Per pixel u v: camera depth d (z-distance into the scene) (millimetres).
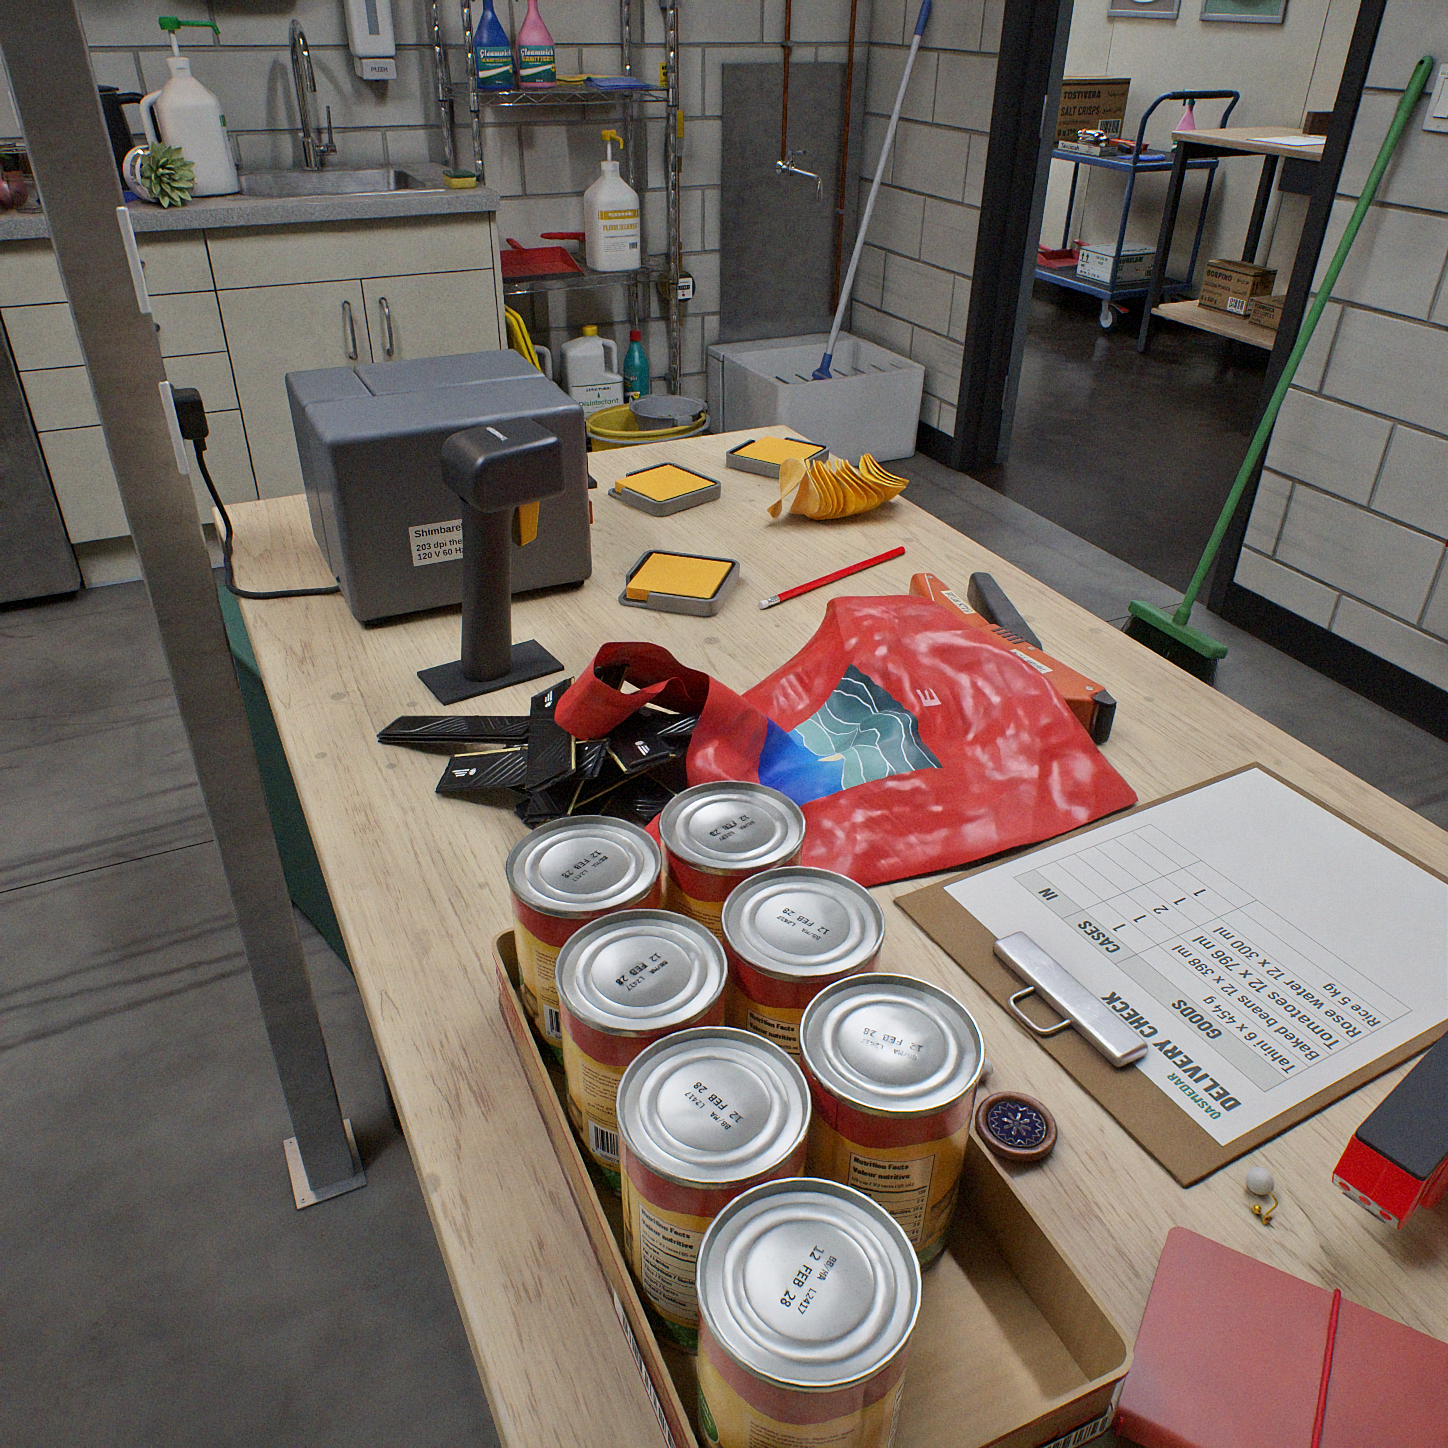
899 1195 474
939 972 669
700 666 963
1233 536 2957
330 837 765
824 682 877
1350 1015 641
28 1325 1414
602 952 521
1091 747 809
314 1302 1444
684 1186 423
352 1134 1648
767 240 4011
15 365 2754
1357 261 2506
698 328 4069
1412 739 2566
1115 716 906
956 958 674
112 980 1898
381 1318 1428
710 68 3668
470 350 3171
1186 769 846
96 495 2939
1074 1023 626
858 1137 460
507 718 832
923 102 3670
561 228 3703
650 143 3697
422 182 3116
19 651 2806
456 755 825
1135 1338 490
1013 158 3443
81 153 920
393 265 2984
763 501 1269
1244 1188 552
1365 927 701
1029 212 3570
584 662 965
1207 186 5347
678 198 3745
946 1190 488
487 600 898
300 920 2025
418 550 988
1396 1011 644
